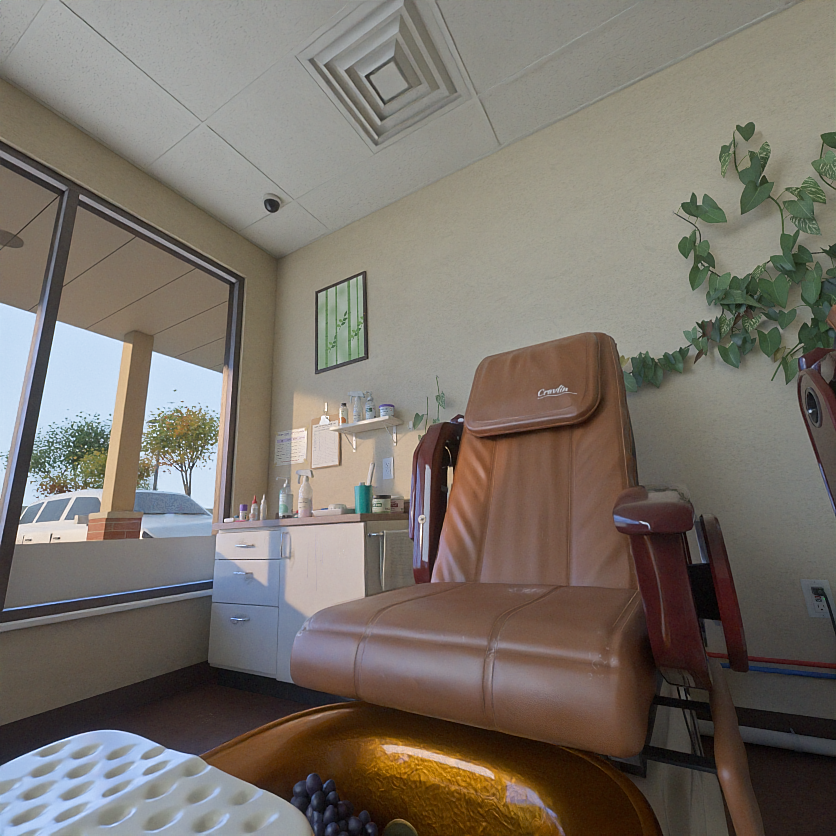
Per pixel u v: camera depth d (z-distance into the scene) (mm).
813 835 965
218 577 2182
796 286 1533
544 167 2155
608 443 1057
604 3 1681
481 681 514
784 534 1419
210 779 284
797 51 1677
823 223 1528
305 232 2888
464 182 2398
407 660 577
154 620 2018
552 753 545
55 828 243
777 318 1497
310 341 2793
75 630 1751
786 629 1372
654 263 1796
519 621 564
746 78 1753
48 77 1852
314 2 1634
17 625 1577
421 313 2372
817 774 1185
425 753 597
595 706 448
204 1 1615
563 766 518
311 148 2254
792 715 1325
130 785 284
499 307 2130
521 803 503
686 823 550
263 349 2890
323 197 2590
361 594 1720
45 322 1856
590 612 601
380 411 2248
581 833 412
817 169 1502
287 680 1825
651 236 1823
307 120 2101
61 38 1711
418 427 2236
